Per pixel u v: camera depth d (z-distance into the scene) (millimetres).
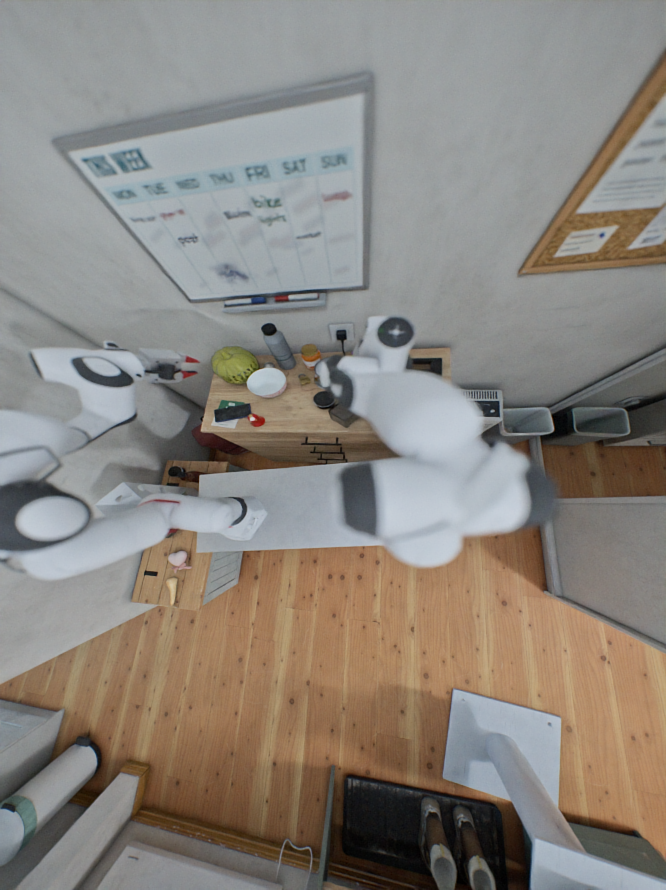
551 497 215
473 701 1285
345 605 1497
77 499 345
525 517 219
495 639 1350
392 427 247
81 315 875
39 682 1633
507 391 1271
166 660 1558
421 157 435
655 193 460
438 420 222
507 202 492
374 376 339
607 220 507
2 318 777
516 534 1467
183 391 1478
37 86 379
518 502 215
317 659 1444
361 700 1363
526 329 832
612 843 1040
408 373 302
